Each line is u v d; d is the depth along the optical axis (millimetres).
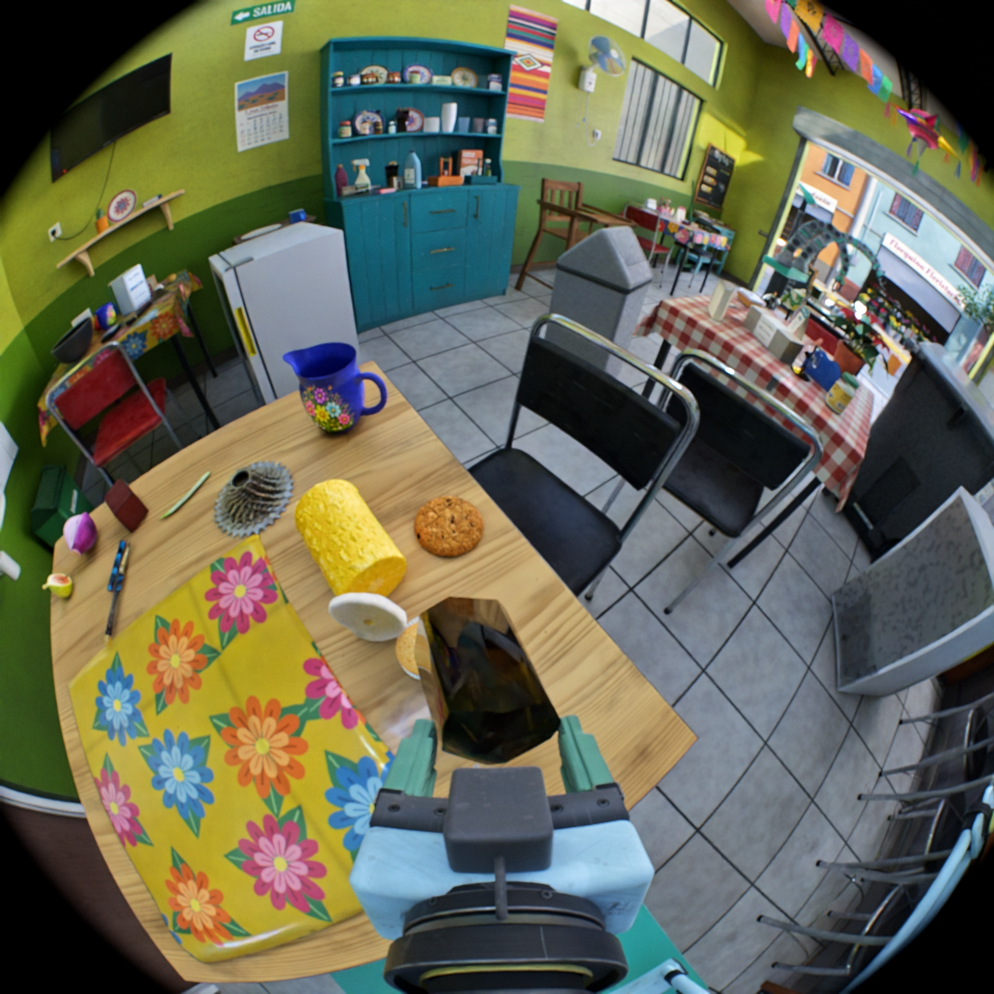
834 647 1128
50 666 537
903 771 612
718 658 1110
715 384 687
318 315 1160
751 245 3646
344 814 251
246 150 986
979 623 406
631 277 1340
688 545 1380
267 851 204
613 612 1195
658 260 3810
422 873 73
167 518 413
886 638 833
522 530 813
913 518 1086
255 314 964
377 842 84
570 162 2198
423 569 423
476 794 93
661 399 804
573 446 1633
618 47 1125
